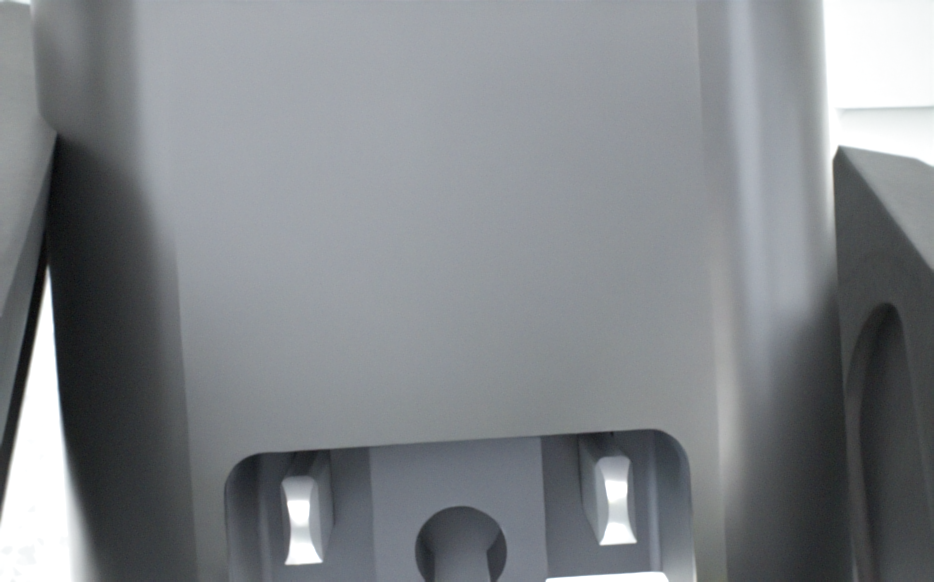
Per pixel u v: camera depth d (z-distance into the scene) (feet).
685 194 0.293
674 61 0.292
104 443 0.297
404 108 0.292
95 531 0.300
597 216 0.293
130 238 0.293
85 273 0.297
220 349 0.293
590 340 0.294
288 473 0.313
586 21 0.291
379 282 0.293
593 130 0.292
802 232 0.298
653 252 0.293
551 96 0.292
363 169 0.292
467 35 0.291
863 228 0.352
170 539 0.294
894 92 0.953
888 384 0.337
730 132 0.293
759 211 0.294
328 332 0.293
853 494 0.339
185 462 0.294
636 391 0.294
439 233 0.293
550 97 0.292
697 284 0.293
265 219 0.292
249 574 0.324
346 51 0.291
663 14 0.292
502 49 0.291
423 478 0.311
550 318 0.293
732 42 0.292
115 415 0.296
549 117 0.292
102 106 0.293
